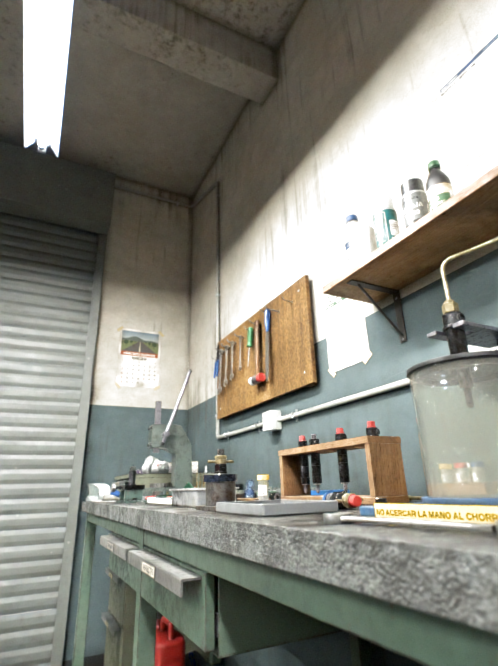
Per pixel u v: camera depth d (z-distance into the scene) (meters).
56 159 2.781
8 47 2.271
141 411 2.741
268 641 0.640
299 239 1.830
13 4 2.073
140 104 2.630
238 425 2.134
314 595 0.400
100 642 2.254
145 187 3.311
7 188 2.571
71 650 2.188
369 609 0.337
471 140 1.097
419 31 1.328
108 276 2.936
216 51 2.102
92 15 1.924
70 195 2.743
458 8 1.197
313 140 1.834
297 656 1.464
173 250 3.242
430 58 1.270
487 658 0.250
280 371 1.752
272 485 1.763
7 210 2.653
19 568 2.148
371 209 1.424
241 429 2.050
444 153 1.174
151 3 2.001
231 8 2.119
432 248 1.039
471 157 1.090
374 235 1.258
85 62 2.363
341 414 1.423
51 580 2.192
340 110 1.674
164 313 3.038
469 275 1.052
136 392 2.766
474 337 0.609
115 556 1.227
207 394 2.587
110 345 2.788
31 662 2.048
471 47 1.139
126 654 1.839
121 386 2.735
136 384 2.782
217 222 2.794
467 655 0.261
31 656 2.053
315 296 1.660
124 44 2.053
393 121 1.382
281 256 1.959
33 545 2.210
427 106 1.255
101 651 2.243
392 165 1.359
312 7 2.009
